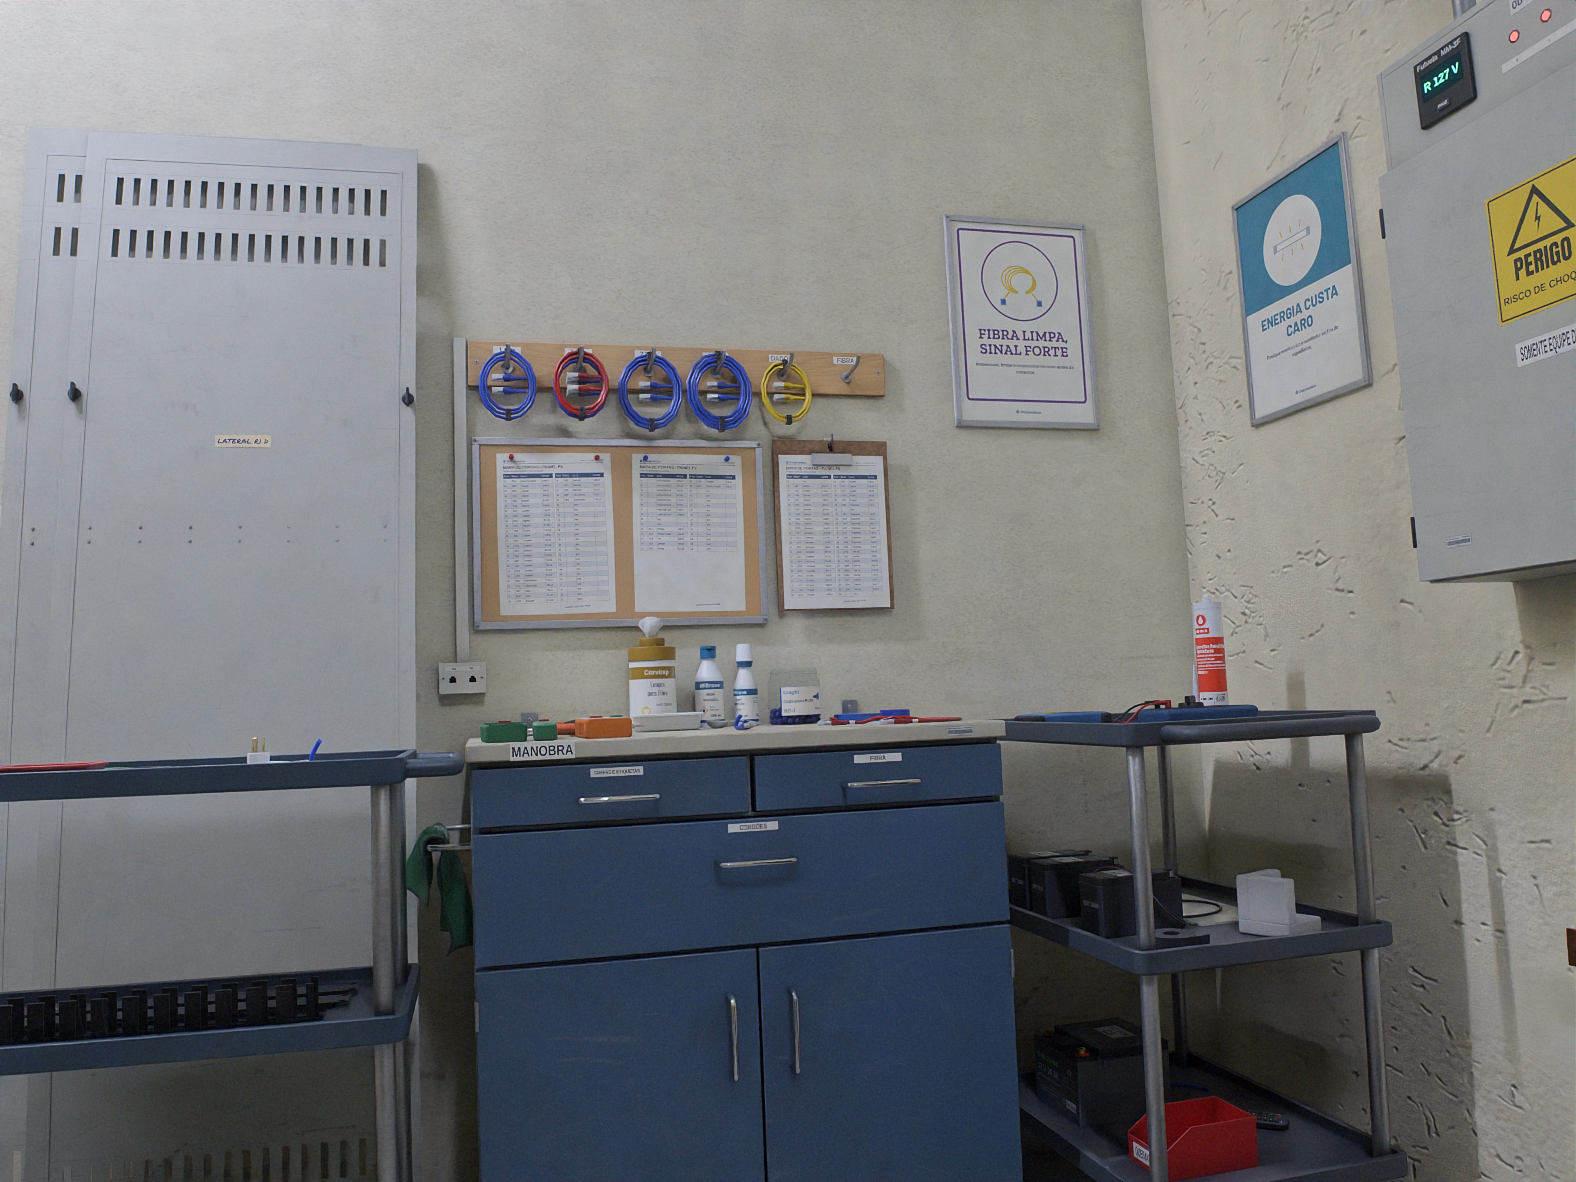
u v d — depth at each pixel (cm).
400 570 199.2
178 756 184.4
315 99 215.5
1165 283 255.3
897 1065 174.8
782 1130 169.7
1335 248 202.8
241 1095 175.7
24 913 180.5
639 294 226.5
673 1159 165.6
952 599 235.3
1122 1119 198.1
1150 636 245.2
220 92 211.4
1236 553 232.9
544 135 225.3
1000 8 252.9
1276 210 217.9
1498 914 171.5
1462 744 178.2
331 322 206.0
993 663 236.0
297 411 201.1
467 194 220.5
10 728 184.6
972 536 237.8
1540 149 143.2
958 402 239.2
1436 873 183.3
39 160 201.3
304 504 197.9
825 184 238.4
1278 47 216.8
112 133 204.2
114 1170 169.4
